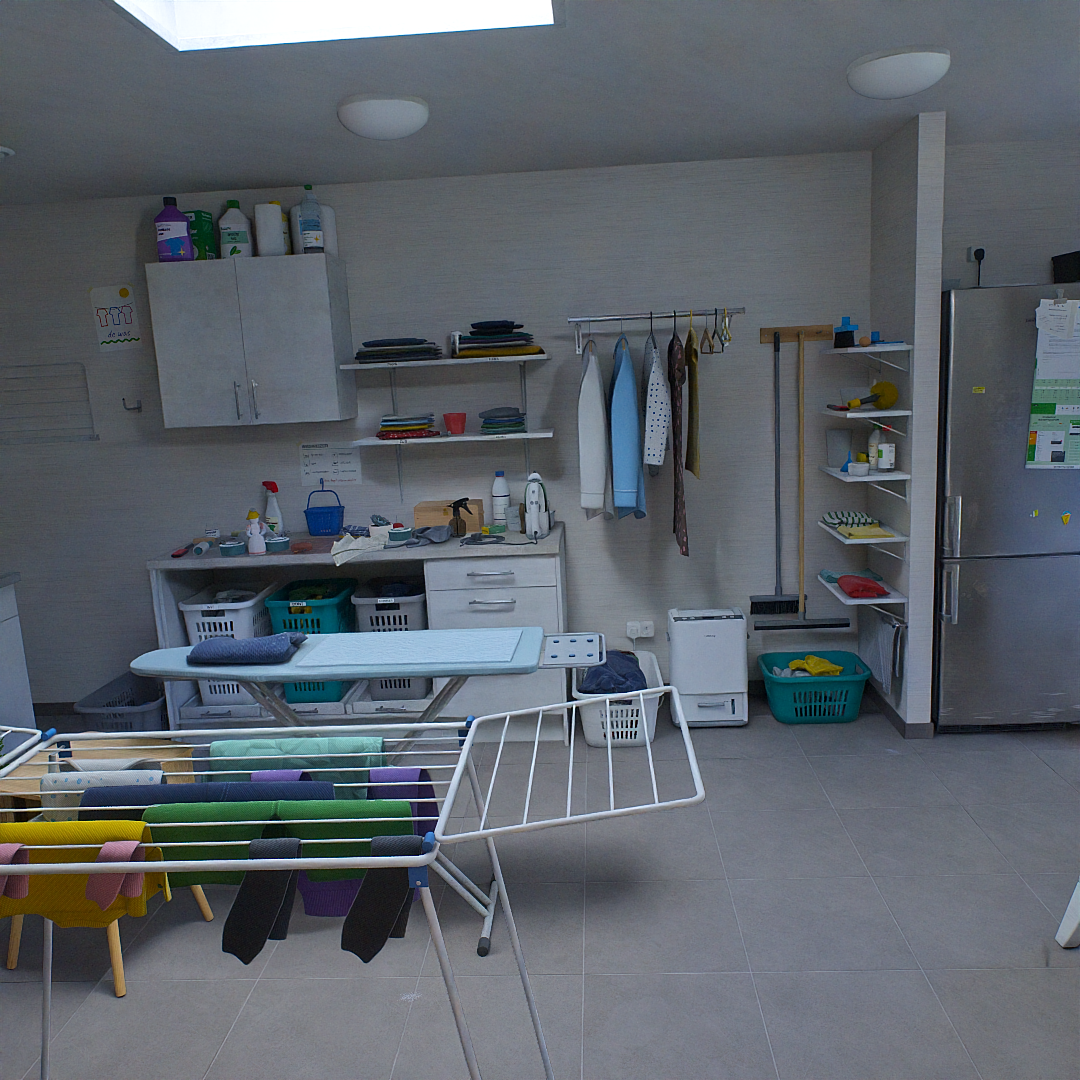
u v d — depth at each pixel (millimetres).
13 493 4524
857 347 3912
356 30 2382
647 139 3659
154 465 4465
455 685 2550
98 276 4313
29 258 4314
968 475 3675
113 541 4544
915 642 3832
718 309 3884
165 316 4002
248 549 3936
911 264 3612
